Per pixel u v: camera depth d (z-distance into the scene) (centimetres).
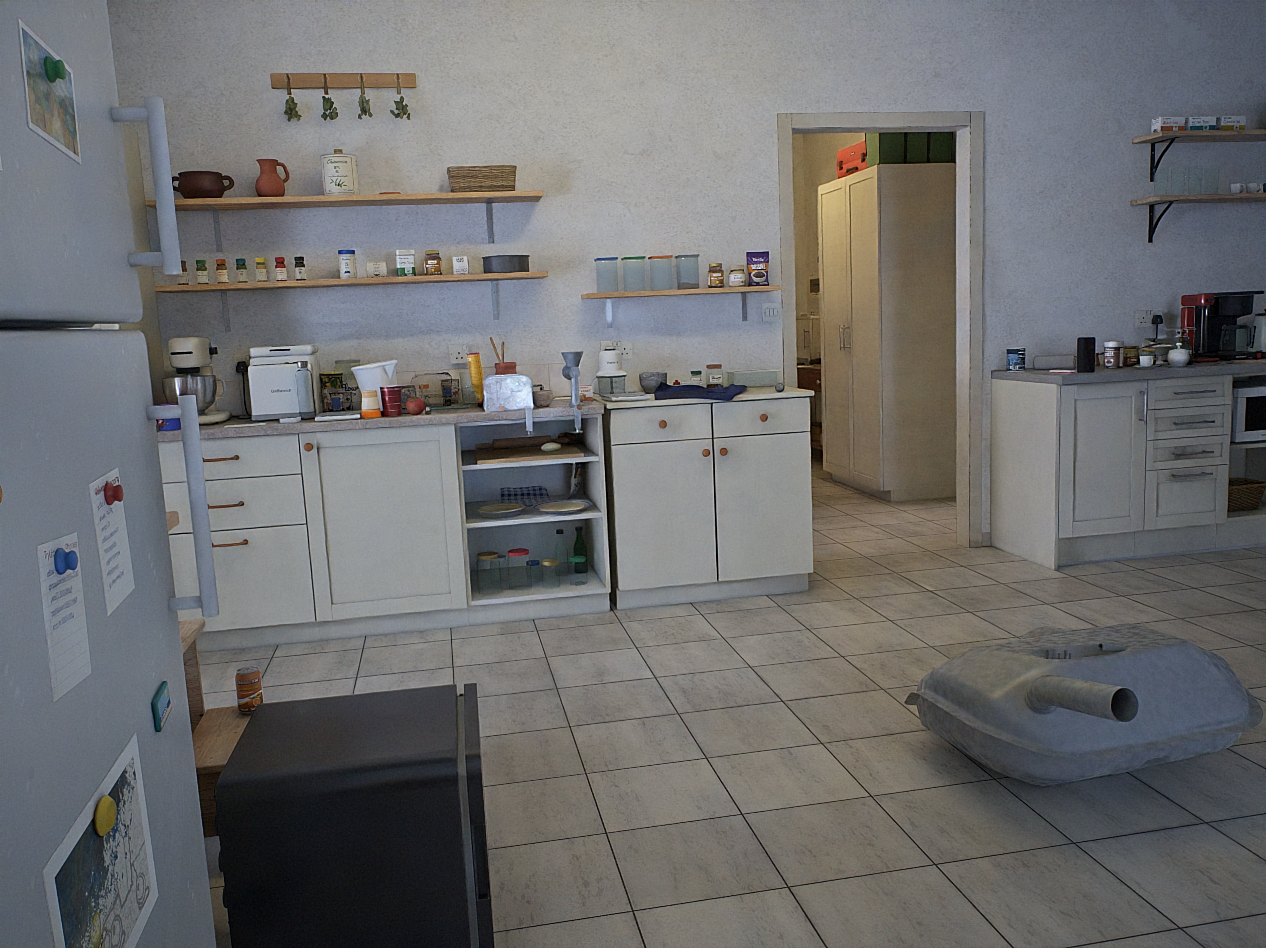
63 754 98.2
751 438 437.1
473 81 449.3
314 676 375.7
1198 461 480.5
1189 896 213.2
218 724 266.0
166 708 131.1
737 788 271.3
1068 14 497.2
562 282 468.5
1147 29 506.1
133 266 132.3
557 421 475.8
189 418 135.2
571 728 316.5
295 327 449.1
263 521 401.5
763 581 454.6
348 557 410.5
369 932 188.5
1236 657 350.9
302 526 404.6
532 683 357.7
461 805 191.2
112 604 115.1
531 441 461.0
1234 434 487.8
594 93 459.8
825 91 479.6
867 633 395.4
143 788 121.2
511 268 442.5
